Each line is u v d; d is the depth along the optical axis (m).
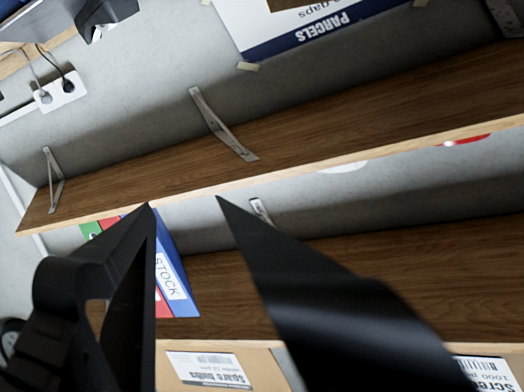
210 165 0.502
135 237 0.100
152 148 0.682
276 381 0.481
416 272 0.447
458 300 0.395
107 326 0.088
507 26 0.414
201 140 0.606
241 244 0.068
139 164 0.651
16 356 0.064
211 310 0.551
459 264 0.430
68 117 0.760
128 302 0.090
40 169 0.837
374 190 0.523
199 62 0.599
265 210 0.603
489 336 0.353
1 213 0.945
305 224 0.582
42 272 0.079
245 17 0.545
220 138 0.568
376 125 0.388
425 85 0.412
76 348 0.061
